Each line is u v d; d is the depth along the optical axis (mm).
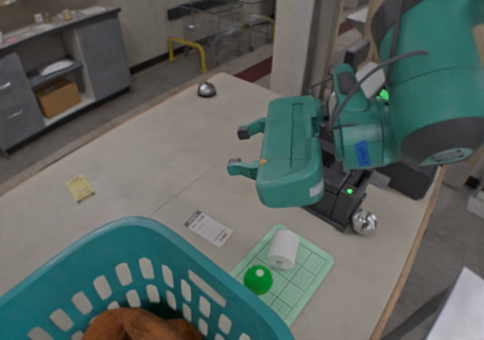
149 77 3441
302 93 1208
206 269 398
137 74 3511
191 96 1256
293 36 1084
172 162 946
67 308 427
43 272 382
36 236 724
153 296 622
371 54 2023
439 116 224
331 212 756
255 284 586
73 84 2658
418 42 237
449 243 1750
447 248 1723
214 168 926
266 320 346
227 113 1157
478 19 239
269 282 595
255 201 828
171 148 998
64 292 416
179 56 3905
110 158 960
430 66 230
